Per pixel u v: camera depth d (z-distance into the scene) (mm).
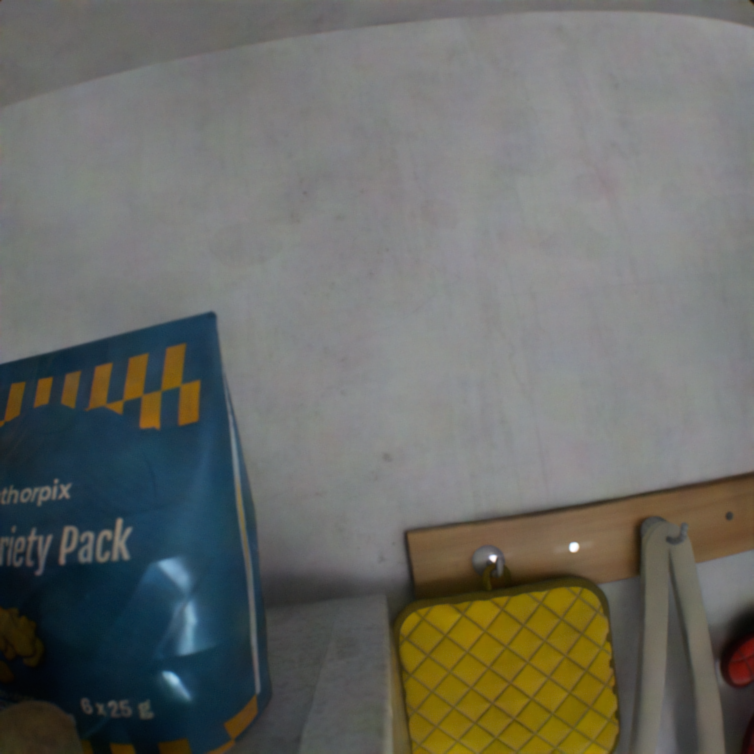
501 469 435
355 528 433
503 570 367
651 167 456
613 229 451
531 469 435
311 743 190
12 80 439
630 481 432
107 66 461
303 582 430
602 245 450
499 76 466
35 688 173
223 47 471
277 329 449
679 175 455
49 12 367
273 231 457
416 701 376
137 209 461
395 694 266
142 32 427
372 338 447
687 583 385
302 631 315
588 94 463
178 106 470
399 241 454
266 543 434
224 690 182
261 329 449
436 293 449
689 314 444
